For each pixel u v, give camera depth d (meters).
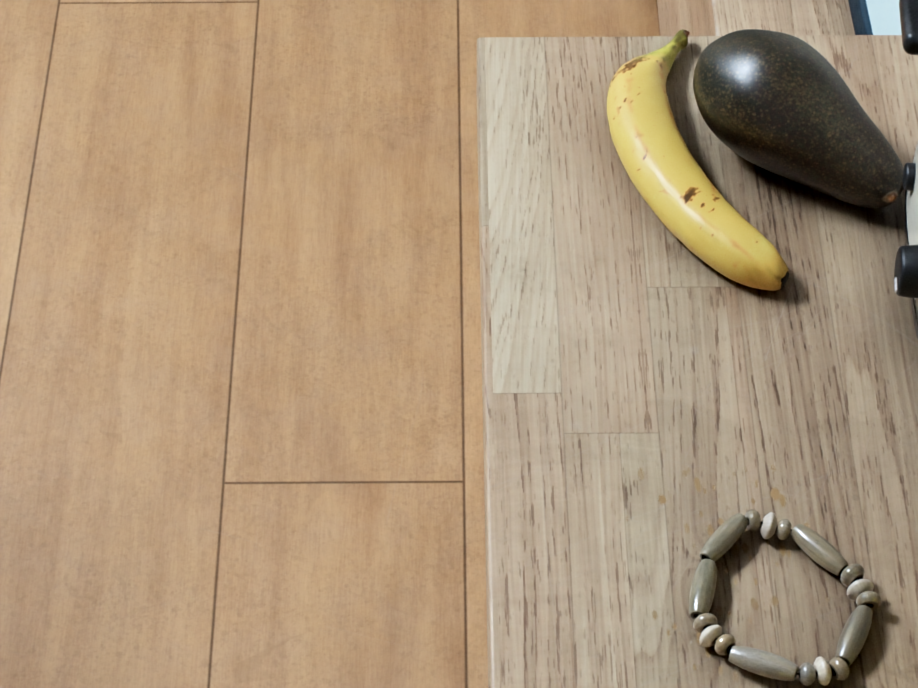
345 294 2.318
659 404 1.043
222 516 2.139
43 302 2.313
